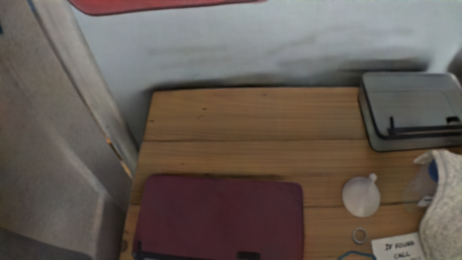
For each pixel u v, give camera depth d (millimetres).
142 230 418
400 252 388
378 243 400
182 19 510
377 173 460
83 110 681
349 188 437
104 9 255
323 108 537
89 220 697
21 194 463
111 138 777
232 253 393
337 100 544
